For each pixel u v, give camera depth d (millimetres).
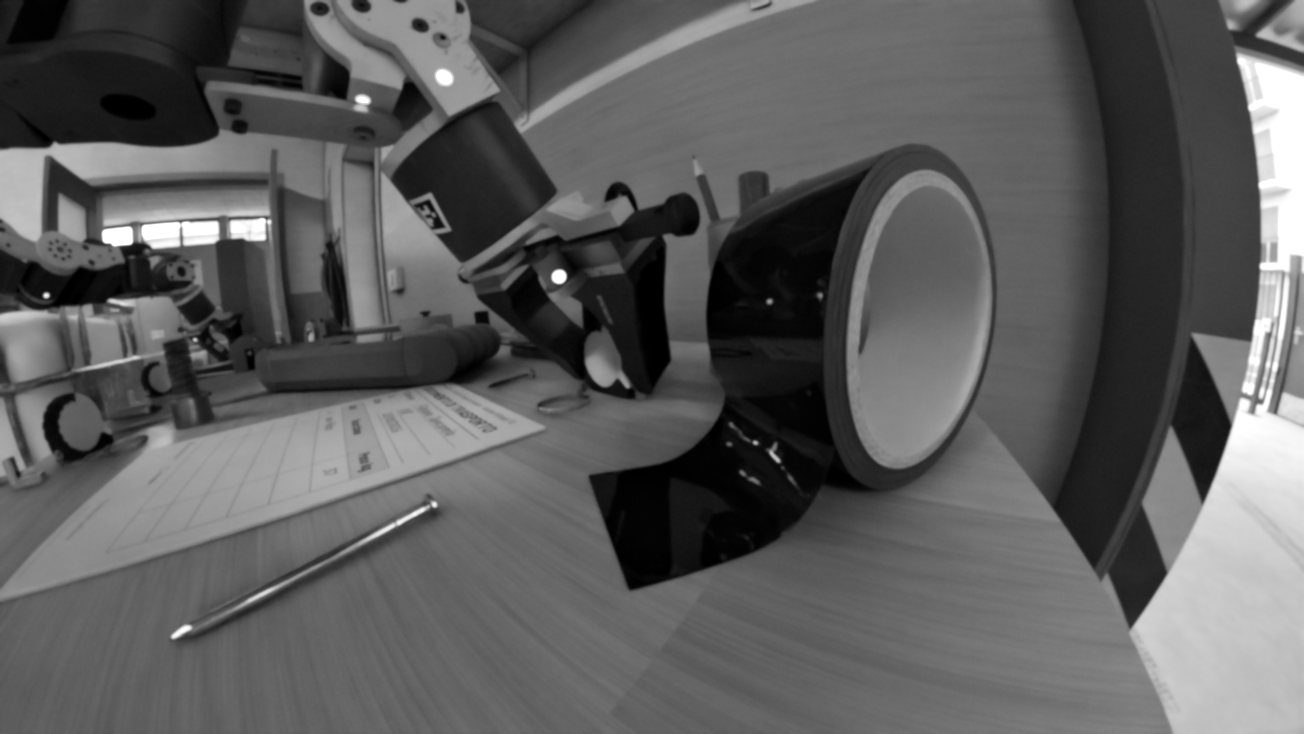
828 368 62
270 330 668
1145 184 89
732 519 80
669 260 422
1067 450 189
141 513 54
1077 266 164
